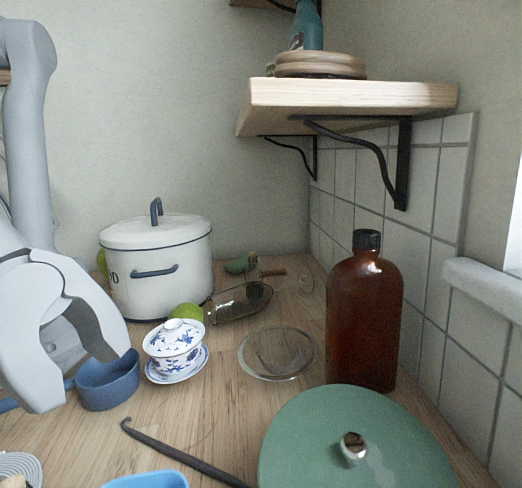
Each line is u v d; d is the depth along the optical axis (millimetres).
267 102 246
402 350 393
